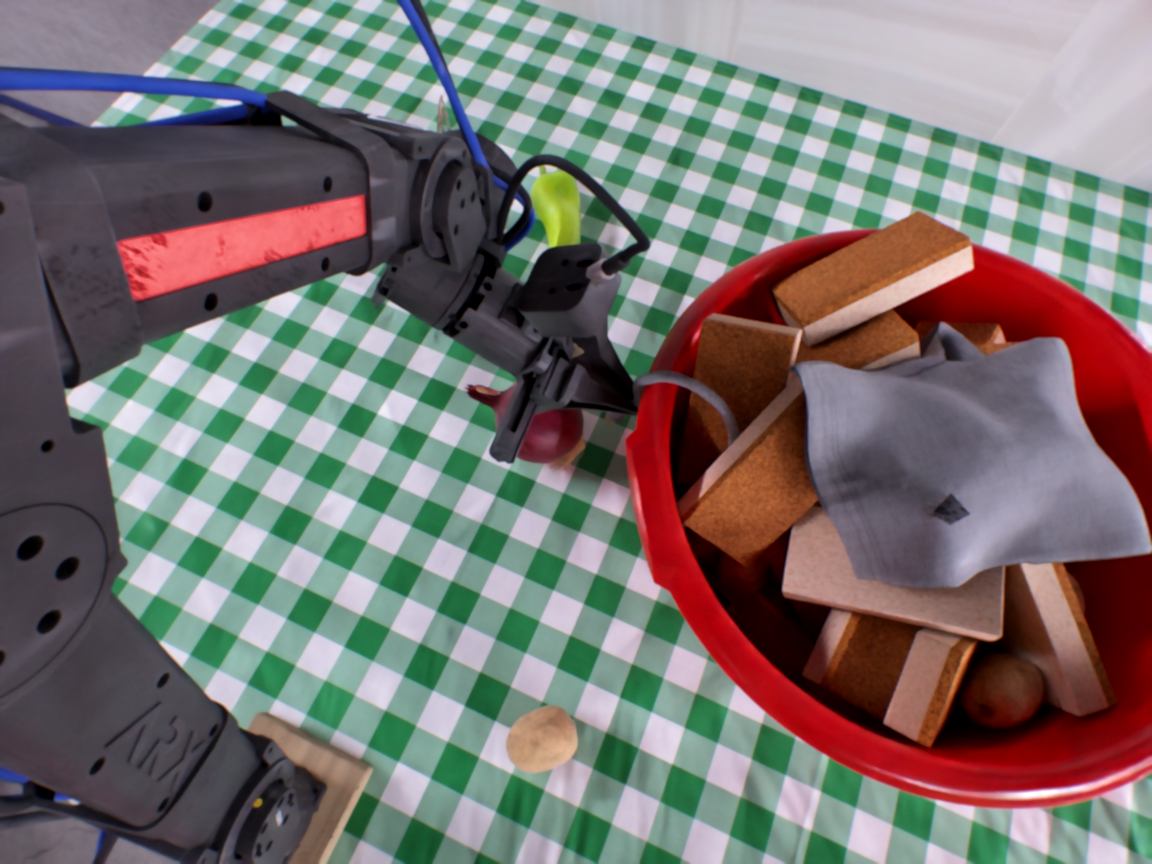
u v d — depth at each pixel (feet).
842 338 1.473
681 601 1.240
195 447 1.814
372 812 1.466
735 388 1.370
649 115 2.373
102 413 1.851
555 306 1.116
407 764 1.506
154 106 2.343
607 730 1.544
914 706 1.215
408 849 1.439
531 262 2.095
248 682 1.571
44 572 0.483
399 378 1.915
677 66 2.482
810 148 2.322
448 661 1.599
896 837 1.466
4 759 0.584
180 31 3.996
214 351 1.939
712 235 2.154
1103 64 2.002
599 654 1.613
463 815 1.467
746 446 1.313
